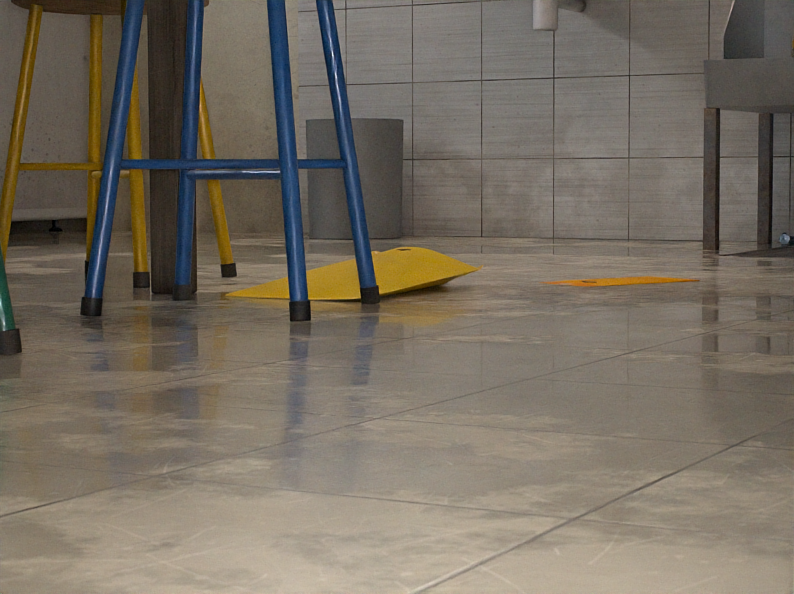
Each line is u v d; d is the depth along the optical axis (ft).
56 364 4.918
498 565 2.385
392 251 8.140
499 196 14.270
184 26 7.697
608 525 2.652
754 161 13.202
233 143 15.563
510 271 9.422
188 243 7.327
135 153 8.262
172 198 7.698
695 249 11.981
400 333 5.823
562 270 9.498
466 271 7.942
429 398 4.148
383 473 3.117
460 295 7.605
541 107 14.035
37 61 15.395
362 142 13.897
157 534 2.599
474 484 3.004
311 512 2.762
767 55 12.994
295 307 6.301
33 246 12.898
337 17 14.914
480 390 4.296
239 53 15.469
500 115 14.219
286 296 7.436
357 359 5.019
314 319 6.392
